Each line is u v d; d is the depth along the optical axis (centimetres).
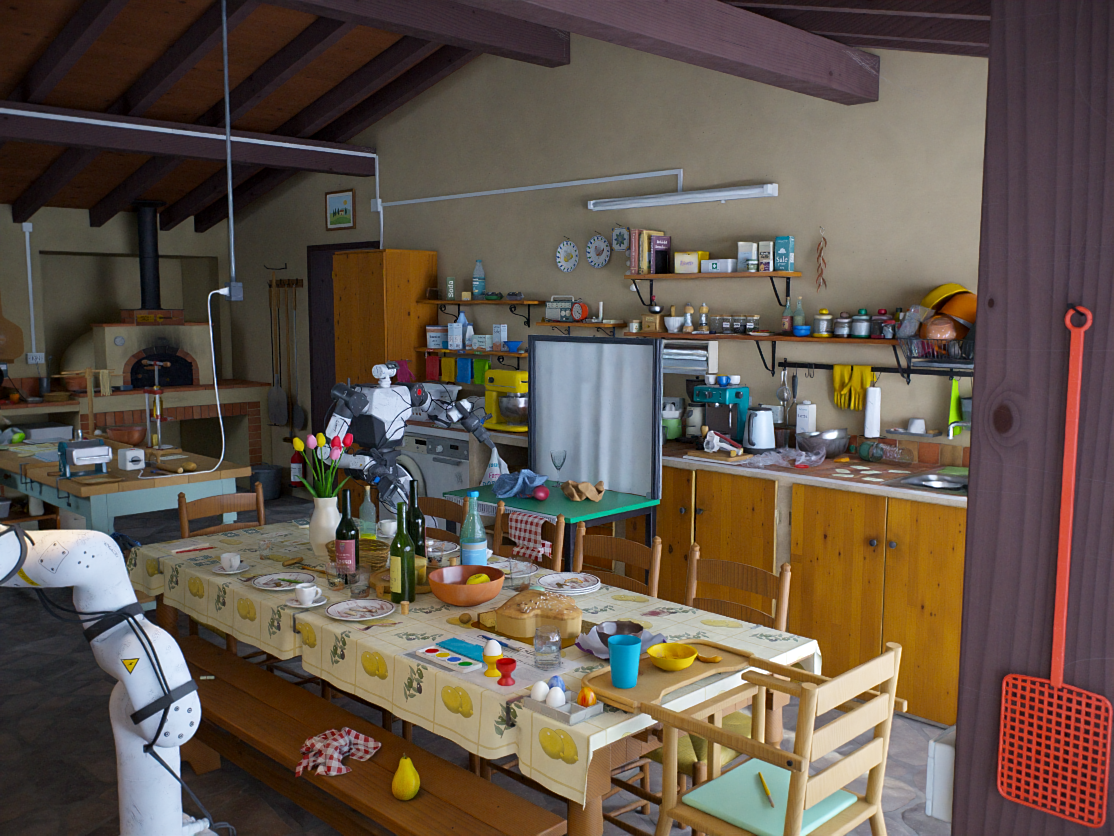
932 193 456.9
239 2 524.1
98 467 506.5
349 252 710.3
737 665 244.6
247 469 528.4
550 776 219.4
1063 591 91.1
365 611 293.5
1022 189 91.8
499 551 383.5
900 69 462.9
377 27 526.8
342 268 714.3
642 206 570.6
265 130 729.4
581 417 506.6
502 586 322.7
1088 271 88.5
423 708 251.2
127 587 160.2
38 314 814.6
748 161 524.1
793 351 514.3
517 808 244.3
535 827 235.5
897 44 430.5
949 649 393.2
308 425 849.3
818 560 431.1
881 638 413.6
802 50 424.7
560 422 517.3
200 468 524.7
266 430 890.2
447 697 244.7
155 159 740.1
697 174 547.6
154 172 743.0
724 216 537.4
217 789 348.7
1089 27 86.9
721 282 542.1
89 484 477.5
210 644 360.7
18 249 800.4
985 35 374.3
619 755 230.4
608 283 599.2
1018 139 91.7
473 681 241.4
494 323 673.6
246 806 337.0
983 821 99.2
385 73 633.5
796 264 509.0
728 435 497.2
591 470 506.0
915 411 471.0
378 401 495.1
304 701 309.5
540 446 528.4
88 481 484.5
